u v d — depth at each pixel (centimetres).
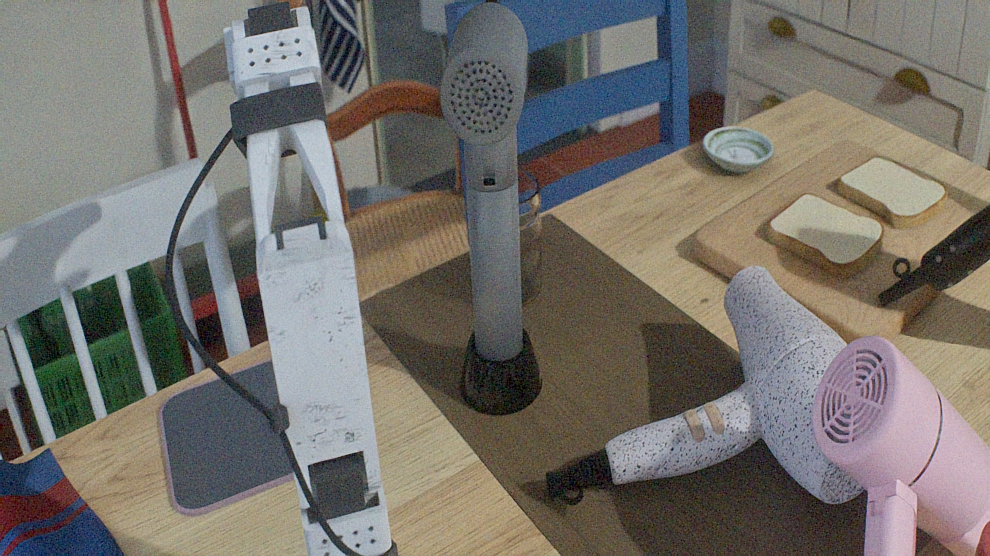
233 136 49.8
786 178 102.7
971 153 204.6
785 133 117.7
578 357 82.9
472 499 69.9
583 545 65.2
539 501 69.0
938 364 77.7
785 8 245.8
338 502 50.9
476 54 61.9
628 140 309.3
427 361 84.1
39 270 89.0
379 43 409.5
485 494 70.2
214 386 82.7
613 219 102.5
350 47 232.6
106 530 68.7
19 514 67.6
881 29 218.9
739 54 266.9
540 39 116.8
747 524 65.3
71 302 92.0
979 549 51.2
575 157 301.5
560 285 92.5
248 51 51.4
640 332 85.2
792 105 124.9
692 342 83.3
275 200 250.3
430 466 73.1
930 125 214.2
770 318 70.2
